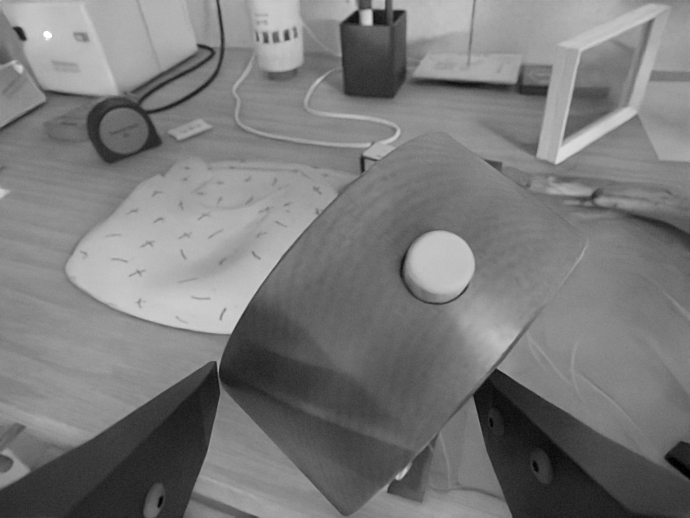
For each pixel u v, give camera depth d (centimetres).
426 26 76.0
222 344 35.5
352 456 9.9
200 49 88.6
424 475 27.0
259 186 50.9
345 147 56.9
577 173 49.2
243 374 11.1
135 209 45.6
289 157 56.0
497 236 10.1
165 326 37.3
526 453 9.4
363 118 61.8
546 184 47.9
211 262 40.7
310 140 58.8
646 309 35.2
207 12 87.8
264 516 28.4
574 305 36.0
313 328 9.8
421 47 78.3
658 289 36.6
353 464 10.0
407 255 9.2
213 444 29.6
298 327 10.0
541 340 33.8
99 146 55.7
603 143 53.3
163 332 36.9
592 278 37.8
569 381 31.1
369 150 41.2
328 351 9.7
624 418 29.0
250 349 10.7
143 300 38.1
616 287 37.1
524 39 72.3
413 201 10.2
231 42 90.0
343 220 10.0
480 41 74.6
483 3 71.2
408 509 26.0
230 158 56.8
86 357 35.5
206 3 86.7
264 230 42.1
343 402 9.7
